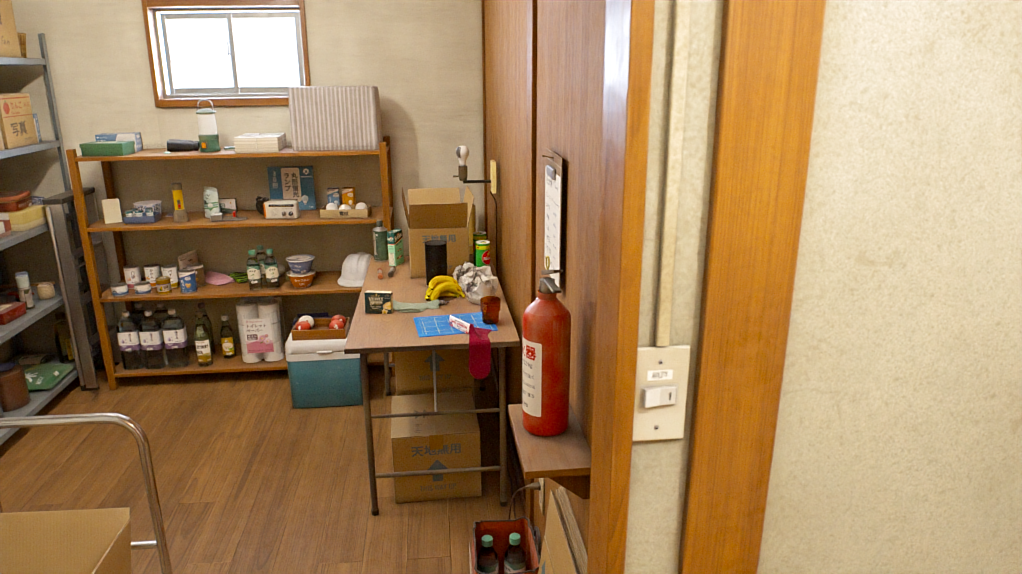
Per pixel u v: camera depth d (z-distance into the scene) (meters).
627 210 0.803
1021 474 1.011
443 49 3.995
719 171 0.800
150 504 1.796
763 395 0.895
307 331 3.624
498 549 2.374
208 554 2.564
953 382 0.946
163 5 3.738
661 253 0.830
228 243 4.172
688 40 0.759
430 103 4.075
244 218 3.814
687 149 0.804
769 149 0.799
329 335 3.641
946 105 0.826
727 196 0.810
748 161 0.801
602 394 0.935
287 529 2.712
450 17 3.948
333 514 2.808
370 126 3.736
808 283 0.874
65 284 3.714
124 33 3.766
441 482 2.883
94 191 3.945
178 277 4.146
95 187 3.984
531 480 2.605
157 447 3.307
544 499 2.353
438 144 4.150
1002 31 0.807
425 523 2.753
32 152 3.885
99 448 3.293
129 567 1.667
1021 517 1.036
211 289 3.912
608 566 0.949
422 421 2.925
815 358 0.907
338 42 3.916
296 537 2.665
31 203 3.640
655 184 0.812
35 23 3.695
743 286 0.846
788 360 0.903
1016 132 0.848
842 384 0.924
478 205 4.287
